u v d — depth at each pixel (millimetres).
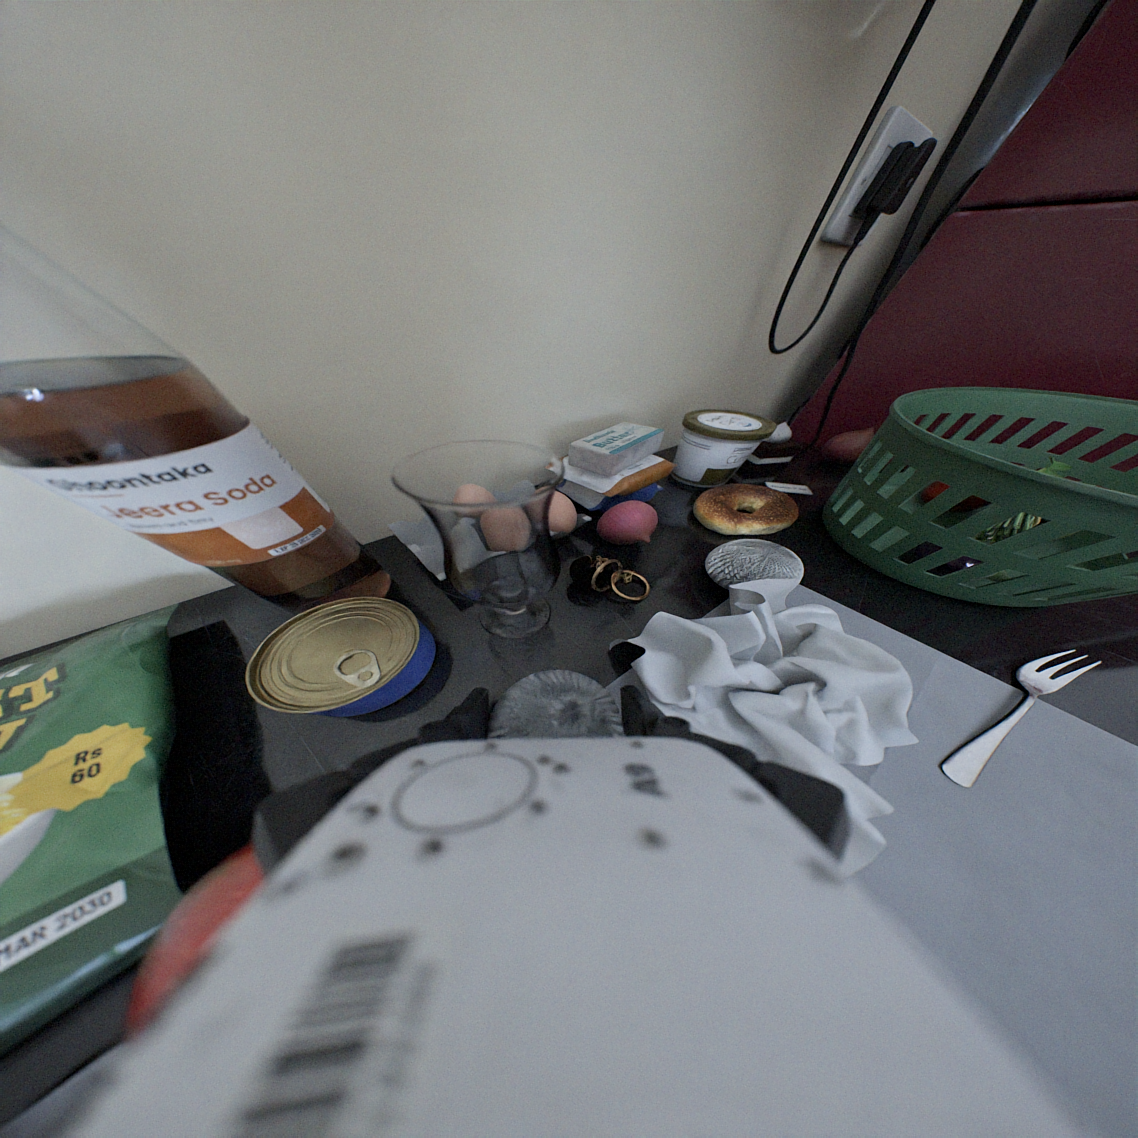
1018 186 299
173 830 135
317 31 110
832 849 68
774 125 217
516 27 131
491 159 155
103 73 97
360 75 120
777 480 395
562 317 234
